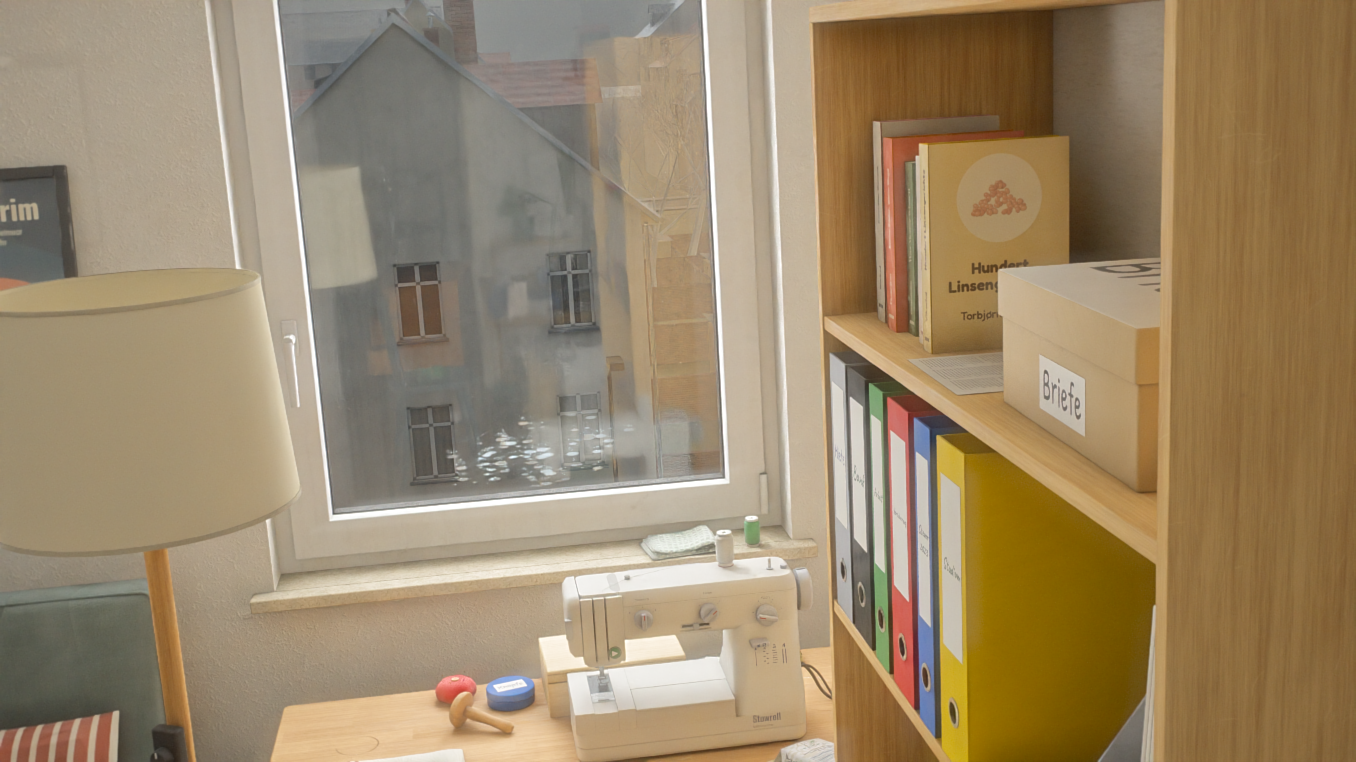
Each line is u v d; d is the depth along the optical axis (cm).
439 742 250.1
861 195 179.2
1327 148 90.1
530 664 289.1
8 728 254.2
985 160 153.0
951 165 152.5
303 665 282.5
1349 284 92.2
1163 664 96.0
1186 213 89.6
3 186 255.8
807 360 284.8
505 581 280.3
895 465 155.9
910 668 156.8
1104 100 166.1
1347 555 96.0
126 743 257.1
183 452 167.9
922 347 160.0
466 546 292.8
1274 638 96.5
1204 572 94.8
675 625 238.8
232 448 172.1
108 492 165.4
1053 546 136.9
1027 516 135.8
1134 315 107.3
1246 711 97.3
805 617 295.6
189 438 168.1
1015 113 179.9
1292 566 95.6
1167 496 93.4
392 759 241.8
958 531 136.8
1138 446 105.2
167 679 187.3
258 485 175.4
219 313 170.5
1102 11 164.7
